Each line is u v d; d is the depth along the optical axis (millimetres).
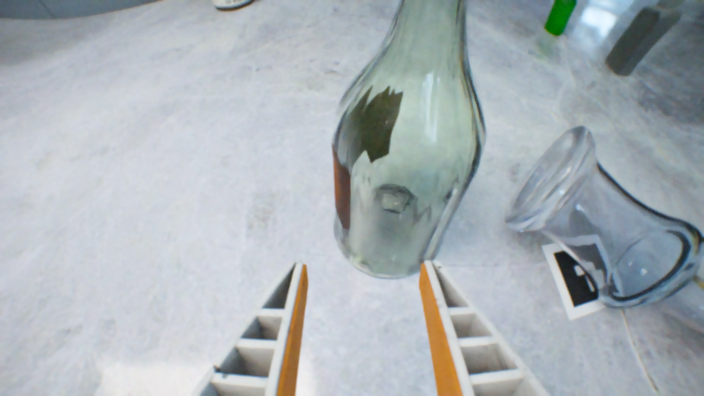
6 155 288
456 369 63
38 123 317
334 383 187
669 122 334
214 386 61
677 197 268
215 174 273
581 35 450
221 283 221
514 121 316
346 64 360
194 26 426
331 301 216
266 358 71
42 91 354
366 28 409
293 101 324
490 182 272
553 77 368
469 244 240
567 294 216
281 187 266
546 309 211
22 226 239
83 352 185
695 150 306
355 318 210
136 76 361
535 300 215
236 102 324
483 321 75
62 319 196
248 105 321
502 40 411
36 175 272
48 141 300
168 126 306
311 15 431
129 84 352
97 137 301
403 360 195
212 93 333
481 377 60
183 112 317
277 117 311
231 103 323
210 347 196
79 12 546
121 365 183
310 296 218
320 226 247
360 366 193
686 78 392
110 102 334
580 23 478
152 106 325
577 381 181
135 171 275
